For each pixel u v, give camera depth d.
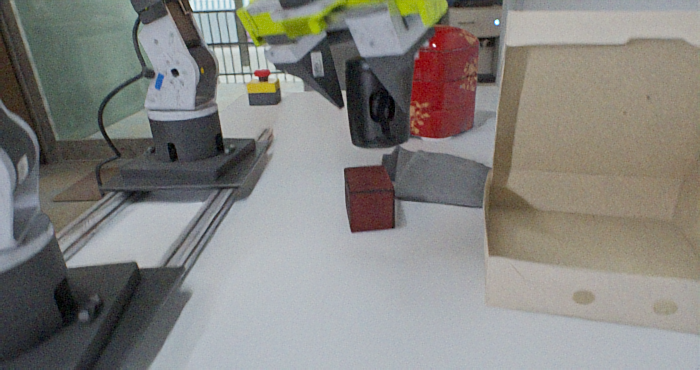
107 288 0.357
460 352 0.338
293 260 0.462
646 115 0.434
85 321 0.315
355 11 0.290
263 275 0.439
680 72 0.392
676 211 0.499
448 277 0.426
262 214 0.560
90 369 0.299
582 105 0.442
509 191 0.544
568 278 0.350
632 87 0.414
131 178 0.614
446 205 0.566
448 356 0.335
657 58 0.387
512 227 0.508
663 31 0.341
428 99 0.771
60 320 0.314
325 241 0.495
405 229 0.513
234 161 0.644
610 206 0.521
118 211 0.573
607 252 0.454
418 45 0.299
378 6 0.276
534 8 1.032
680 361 0.323
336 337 0.357
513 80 0.439
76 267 0.386
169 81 0.586
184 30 0.585
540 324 0.363
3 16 2.849
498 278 0.370
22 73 2.993
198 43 0.618
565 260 0.444
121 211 0.582
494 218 0.529
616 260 0.441
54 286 0.308
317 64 0.377
